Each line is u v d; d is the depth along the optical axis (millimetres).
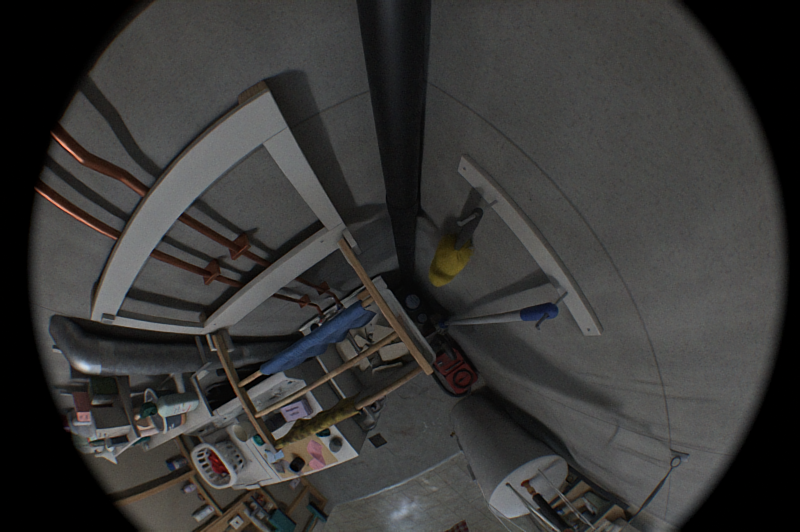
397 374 1234
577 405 433
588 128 142
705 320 72
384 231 812
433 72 266
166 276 267
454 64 224
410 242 830
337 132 331
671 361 126
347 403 419
